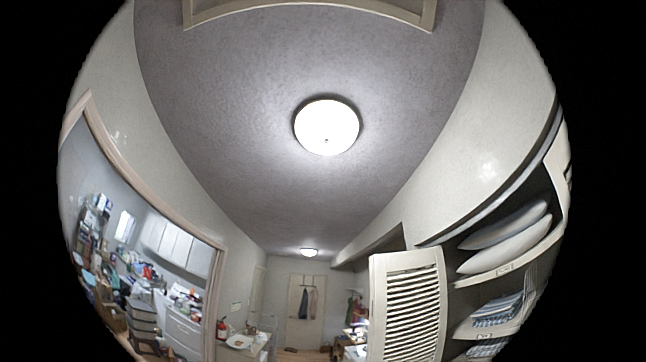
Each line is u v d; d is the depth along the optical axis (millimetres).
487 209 309
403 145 669
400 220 897
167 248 1984
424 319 351
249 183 1010
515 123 164
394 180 881
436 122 538
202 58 381
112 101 210
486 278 270
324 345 2038
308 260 3519
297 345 2094
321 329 2412
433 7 175
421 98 472
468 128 395
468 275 464
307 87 504
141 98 399
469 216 411
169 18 185
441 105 470
